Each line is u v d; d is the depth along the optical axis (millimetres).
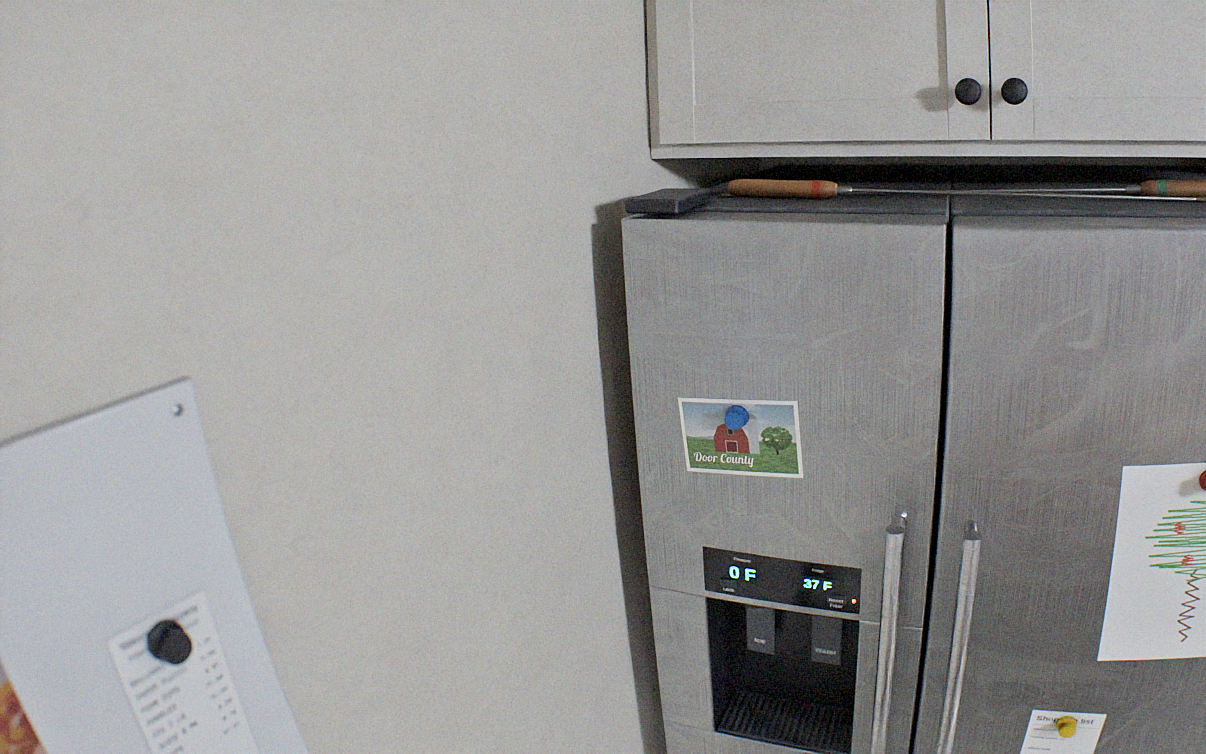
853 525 792
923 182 1094
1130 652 699
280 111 441
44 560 251
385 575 519
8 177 260
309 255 468
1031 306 700
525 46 736
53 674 238
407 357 566
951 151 914
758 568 838
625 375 972
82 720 246
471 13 645
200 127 379
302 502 446
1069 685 729
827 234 759
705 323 817
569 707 785
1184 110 793
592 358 883
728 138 987
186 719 310
